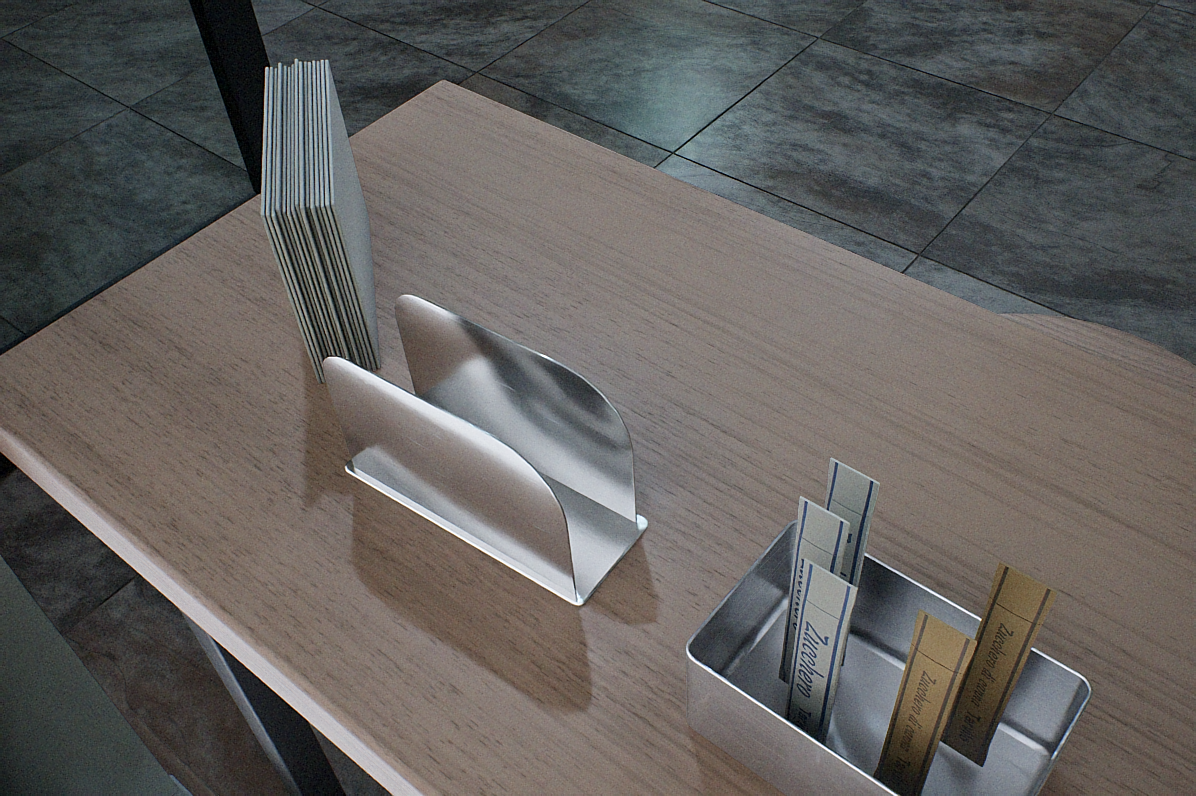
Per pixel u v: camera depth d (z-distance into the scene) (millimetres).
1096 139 2404
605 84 2666
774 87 2616
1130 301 2052
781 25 2812
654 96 2618
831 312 541
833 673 338
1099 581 429
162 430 512
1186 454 469
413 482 459
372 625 434
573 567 445
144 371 539
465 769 391
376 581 448
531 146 652
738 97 2595
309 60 2821
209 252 600
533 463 478
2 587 693
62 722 784
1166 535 442
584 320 547
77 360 547
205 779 1511
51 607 1718
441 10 2964
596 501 466
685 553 449
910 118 2497
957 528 450
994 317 532
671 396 509
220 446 503
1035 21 2756
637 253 580
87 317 569
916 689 319
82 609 1712
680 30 2822
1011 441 479
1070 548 440
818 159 2410
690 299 553
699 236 587
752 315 543
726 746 383
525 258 582
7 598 699
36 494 1877
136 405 524
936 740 331
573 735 397
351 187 545
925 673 312
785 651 385
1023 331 525
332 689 415
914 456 477
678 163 2428
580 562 446
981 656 336
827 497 349
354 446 472
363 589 445
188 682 1615
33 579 1757
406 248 593
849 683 403
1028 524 449
